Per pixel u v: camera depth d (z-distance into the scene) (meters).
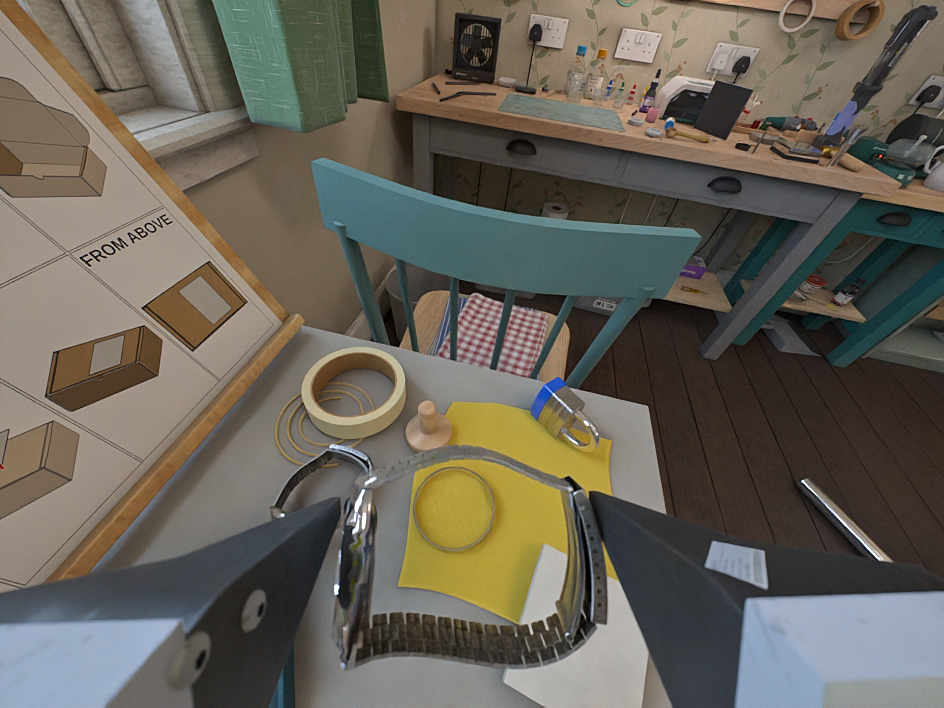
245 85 0.502
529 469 0.111
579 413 0.313
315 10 0.476
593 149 1.132
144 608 0.052
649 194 1.690
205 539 0.256
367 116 1.065
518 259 0.358
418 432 0.322
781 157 1.057
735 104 1.090
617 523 0.091
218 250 0.332
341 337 0.409
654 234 0.342
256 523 0.266
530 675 0.211
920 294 1.358
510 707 0.212
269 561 0.069
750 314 1.403
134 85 0.528
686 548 0.068
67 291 0.237
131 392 0.261
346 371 0.376
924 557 1.067
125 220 0.271
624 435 0.356
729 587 0.055
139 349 0.268
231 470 0.291
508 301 0.429
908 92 1.278
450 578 0.254
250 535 0.078
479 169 1.777
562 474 0.318
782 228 1.544
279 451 0.307
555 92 1.419
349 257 0.451
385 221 0.379
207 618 0.052
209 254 0.324
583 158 1.155
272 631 0.070
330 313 1.115
